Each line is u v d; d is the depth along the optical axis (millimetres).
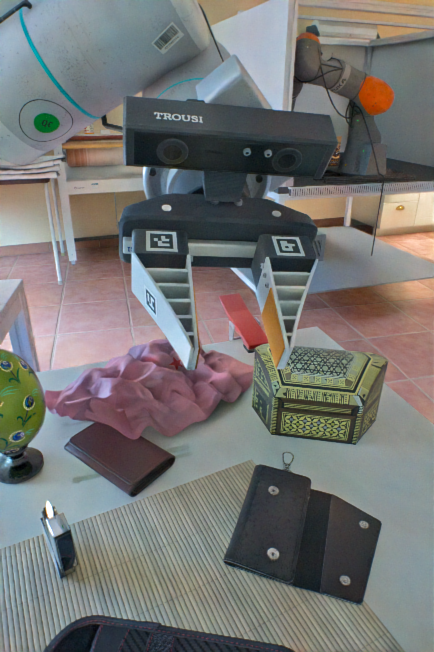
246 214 289
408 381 2156
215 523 409
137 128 242
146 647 305
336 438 510
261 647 310
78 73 343
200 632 319
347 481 460
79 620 326
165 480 460
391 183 2313
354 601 342
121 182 3427
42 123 370
